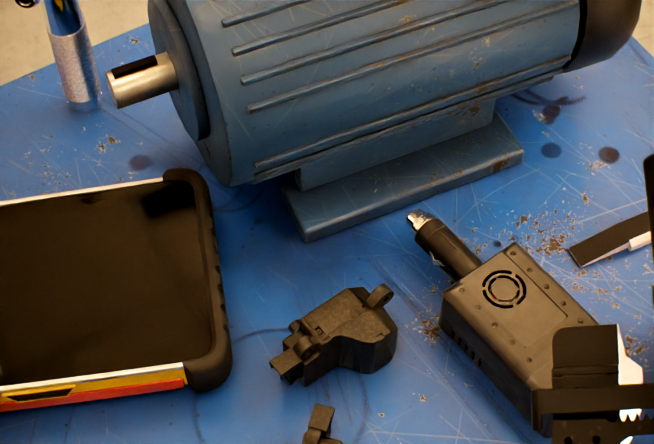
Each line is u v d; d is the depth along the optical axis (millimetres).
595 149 723
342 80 585
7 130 735
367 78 594
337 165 678
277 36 565
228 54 561
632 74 764
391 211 694
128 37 786
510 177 710
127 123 738
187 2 561
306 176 673
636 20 654
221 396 619
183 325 607
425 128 688
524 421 609
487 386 622
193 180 659
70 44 687
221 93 566
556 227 686
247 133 583
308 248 678
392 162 699
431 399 618
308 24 570
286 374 594
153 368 591
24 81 762
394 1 581
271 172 623
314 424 572
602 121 738
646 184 339
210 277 620
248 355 635
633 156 720
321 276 666
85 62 707
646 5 1889
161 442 602
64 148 725
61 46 687
